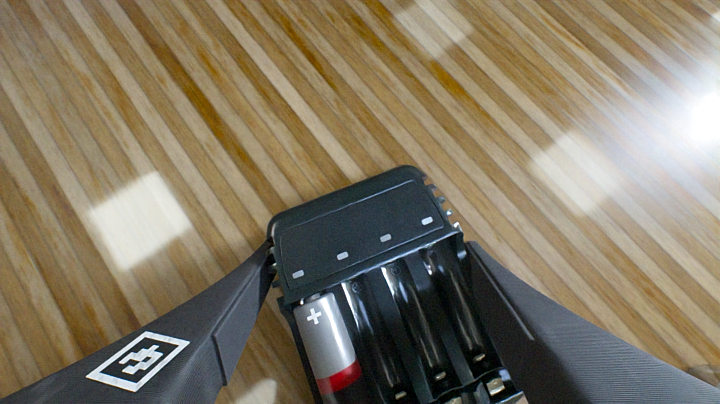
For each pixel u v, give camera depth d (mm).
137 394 55
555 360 62
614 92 145
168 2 154
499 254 125
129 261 123
